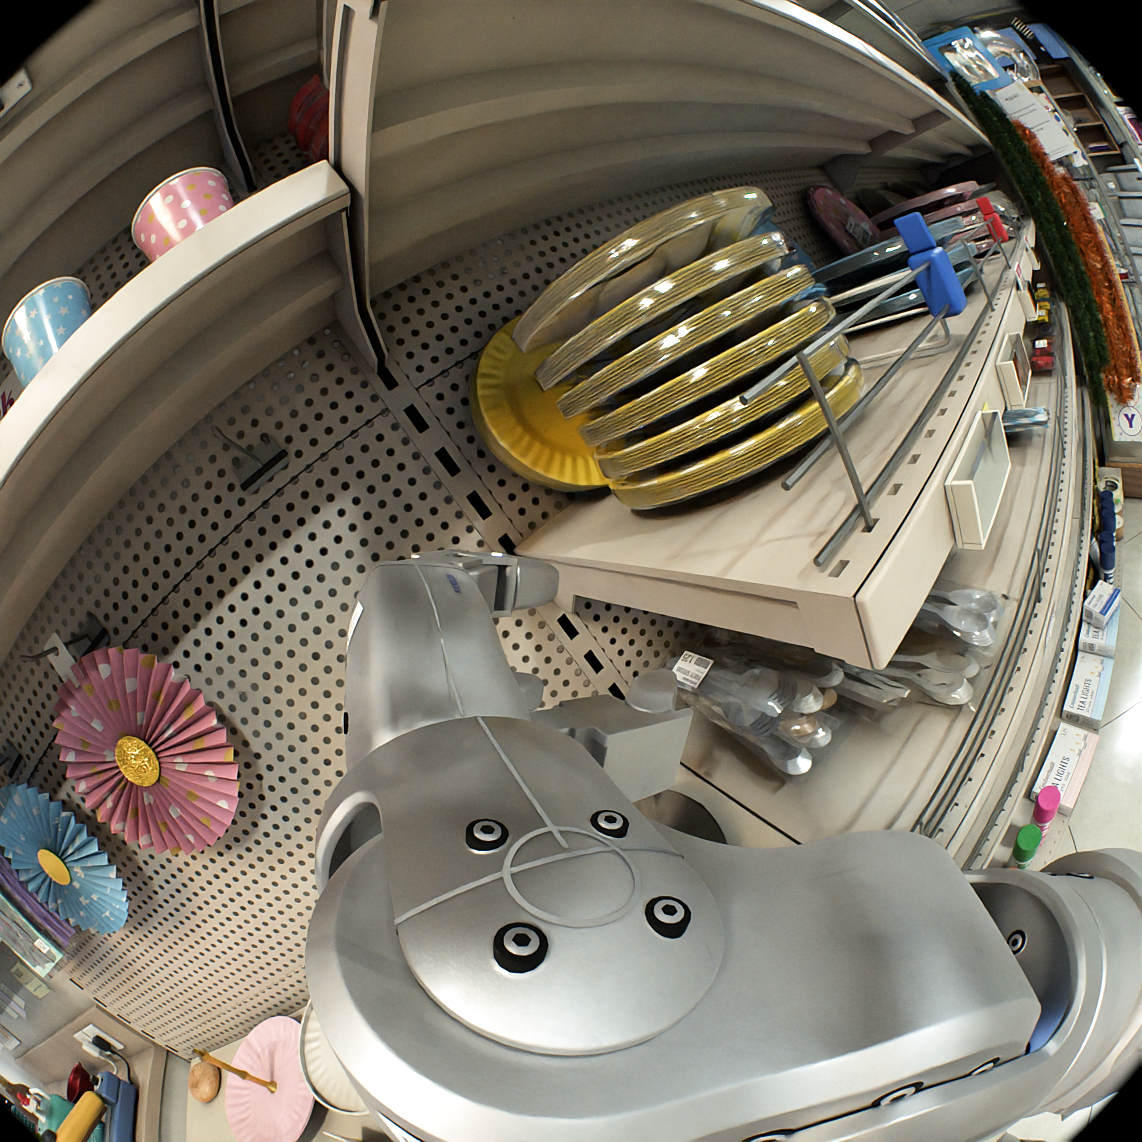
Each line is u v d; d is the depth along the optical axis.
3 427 0.104
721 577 0.173
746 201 0.155
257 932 0.372
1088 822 0.453
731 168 0.454
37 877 0.207
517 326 0.227
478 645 0.101
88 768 0.247
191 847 0.293
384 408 0.376
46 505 0.180
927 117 0.294
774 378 0.115
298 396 0.345
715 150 0.327
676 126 0.280
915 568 0.124
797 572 0.144
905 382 0.208
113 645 0.300
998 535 0.388
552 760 0.065
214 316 0.209
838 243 0.523
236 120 0.208
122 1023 0.301
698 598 0.207
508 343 0.365
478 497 0.460
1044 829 0.427
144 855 0.316
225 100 0.163
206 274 0.146
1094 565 0.679
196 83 0.125
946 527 0.133
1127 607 0.644
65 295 0.126
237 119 0.208
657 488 0.237
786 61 0.173
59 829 0.225
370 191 0.200
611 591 0.300
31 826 0.209
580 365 0.222
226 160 0.250
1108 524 0.611
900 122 0.311
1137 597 0.619
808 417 0.187
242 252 0.152
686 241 0.173
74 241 0.177
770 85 0.206
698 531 0.220
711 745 0.469
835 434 0.124
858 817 0.294
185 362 0.213
